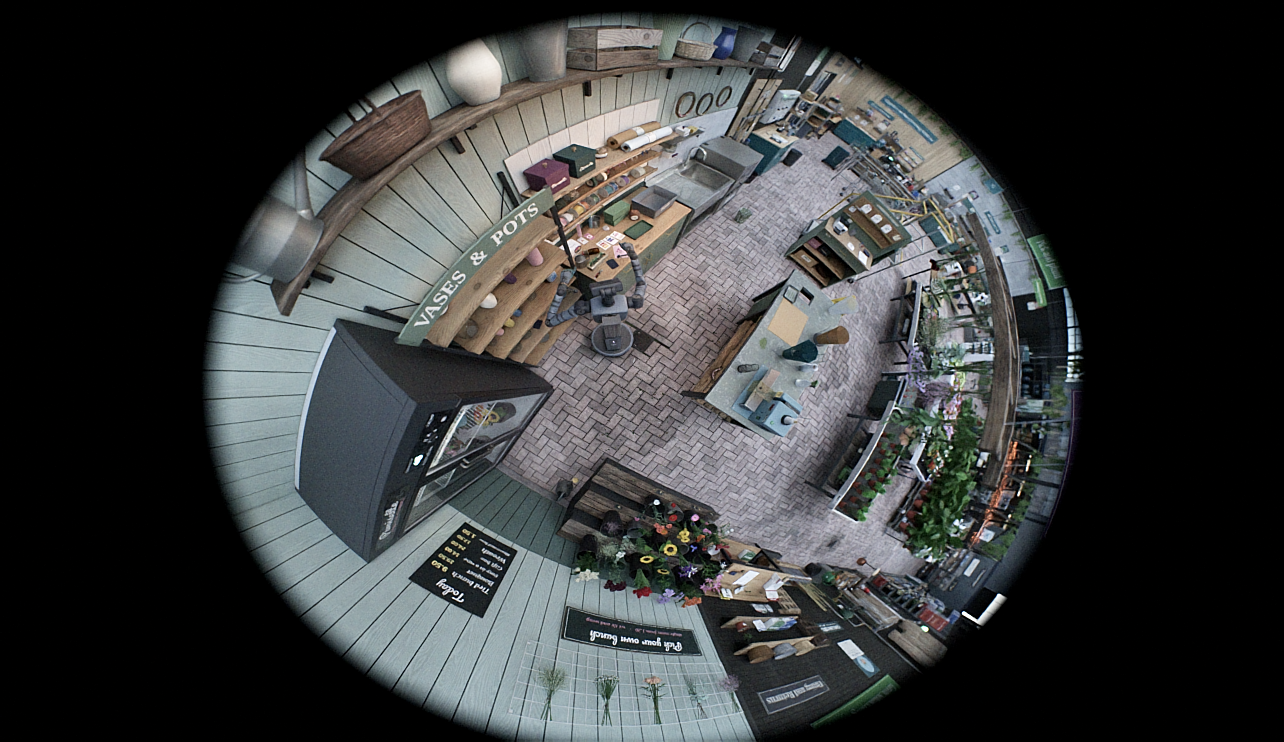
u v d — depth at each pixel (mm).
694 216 1992
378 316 704
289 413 388
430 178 439
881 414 2902
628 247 1499
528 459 2515
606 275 1706
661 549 1804
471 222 808
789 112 1725
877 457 2343
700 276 2724
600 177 1122
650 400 2673
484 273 946
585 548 1622
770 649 888
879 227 1608
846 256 2119
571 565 1528
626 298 1439
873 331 3148
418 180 407
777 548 2980
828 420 3006
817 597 2090
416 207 501
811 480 2999
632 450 2658
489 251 759
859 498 2326
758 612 1634
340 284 432
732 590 1921
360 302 568
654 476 2694
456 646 400
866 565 3488
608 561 1614
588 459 2599
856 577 2888
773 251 2861
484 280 947
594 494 2117
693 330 2720
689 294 2709
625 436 2646
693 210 1814
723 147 1585
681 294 2698
